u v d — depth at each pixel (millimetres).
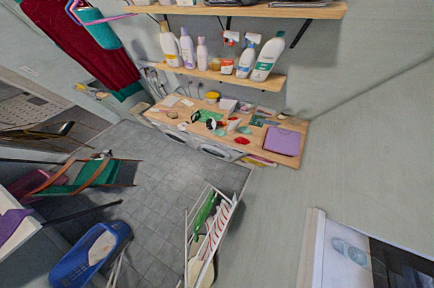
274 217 671
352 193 404
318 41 513
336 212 414
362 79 572
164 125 1136
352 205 385
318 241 396
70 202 1405
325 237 401
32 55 1058
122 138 1960
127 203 1376
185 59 733
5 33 909
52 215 1331
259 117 995
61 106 2376
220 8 419
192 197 1389
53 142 1962
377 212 326
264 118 986
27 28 971
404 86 455
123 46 1037
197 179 1512
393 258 338
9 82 1754
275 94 853
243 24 564
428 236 243
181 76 1089
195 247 978
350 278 346
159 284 998
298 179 677
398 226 282
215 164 1625
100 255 1041
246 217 955
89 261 1018
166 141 1890
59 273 920
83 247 1158
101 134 2029
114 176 1205
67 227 1259
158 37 814
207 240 731
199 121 993
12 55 980
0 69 1650
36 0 594
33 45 1035
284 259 481
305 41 530
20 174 1427
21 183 1370
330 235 404
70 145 1912
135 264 1075
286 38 547
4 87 2680
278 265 489
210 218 834
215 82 985
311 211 486
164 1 508
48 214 1338
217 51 736
